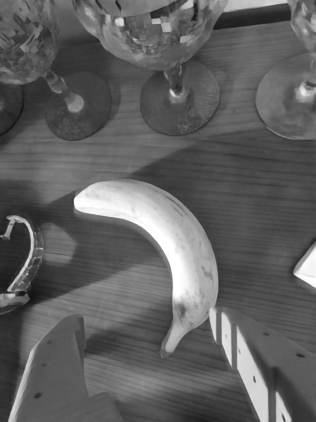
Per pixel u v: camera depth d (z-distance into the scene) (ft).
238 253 0.668
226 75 0.743
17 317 0.798
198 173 0.723
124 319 0.717
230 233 0.680
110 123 0.814
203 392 0.643
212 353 0.650
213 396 0.636
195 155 0.733
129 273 0.731
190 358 0.661
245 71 0.731
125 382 0.692
